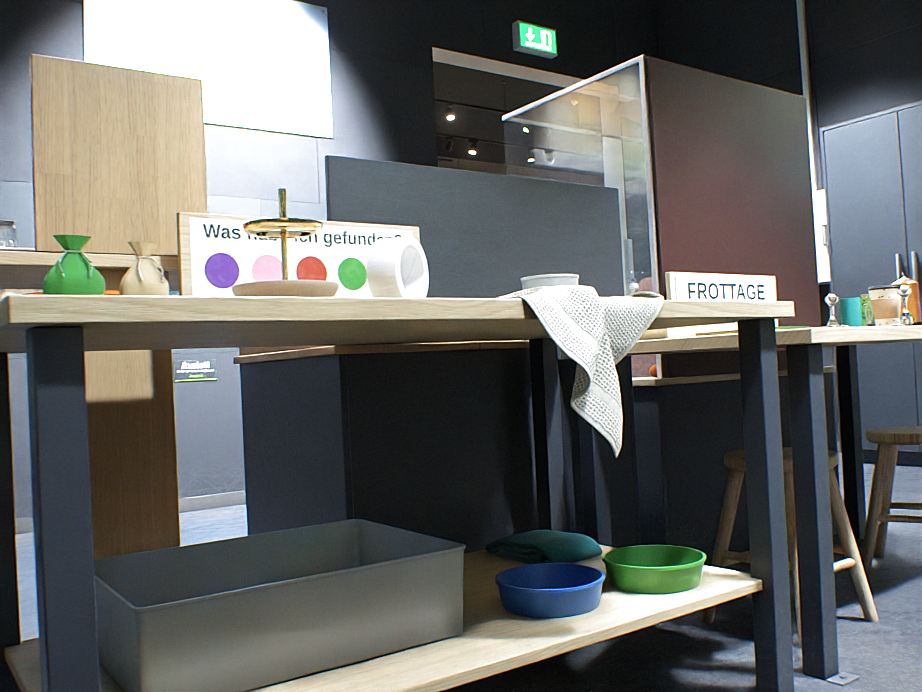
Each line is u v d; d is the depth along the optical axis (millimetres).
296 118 4580
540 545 1750
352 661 1204
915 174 4344
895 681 1583
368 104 4852
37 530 862
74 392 871
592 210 2308
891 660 1692
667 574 1484
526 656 1226
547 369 2046
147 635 1040
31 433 875
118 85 1612
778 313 1535
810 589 1633
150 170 1639
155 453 1658
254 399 2240
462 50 5260
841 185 4683
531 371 2075
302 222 1088
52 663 845
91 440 1591
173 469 1676
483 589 1587
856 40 5046
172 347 1525
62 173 1546
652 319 1320
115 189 1600
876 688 1556
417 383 1944
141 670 1042
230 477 4280
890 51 4878
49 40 3882
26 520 3728
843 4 5105
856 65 5052
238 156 4388
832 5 5164
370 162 1915
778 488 1551
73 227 1553
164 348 1551
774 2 5497
